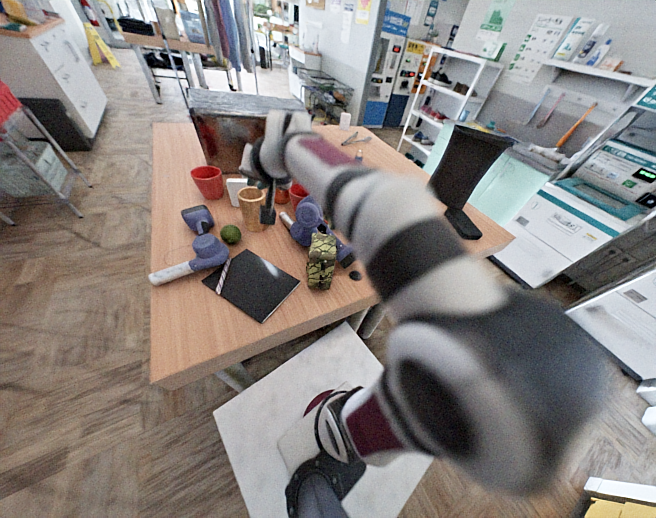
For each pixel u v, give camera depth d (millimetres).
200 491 850
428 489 965
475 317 80
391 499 482
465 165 975
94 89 2611
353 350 689
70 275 1336
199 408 1017
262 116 827
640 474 1142
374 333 1420
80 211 1686
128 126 2731
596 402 70
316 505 192
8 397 934
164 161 955
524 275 1882
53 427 898
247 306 559
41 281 1282
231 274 615
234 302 560
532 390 61
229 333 516
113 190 1906
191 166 965
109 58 4066
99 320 1195
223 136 835
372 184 115
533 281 1835
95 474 834
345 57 3555
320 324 641
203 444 939
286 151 198
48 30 2026
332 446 336
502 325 75
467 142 934
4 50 1705
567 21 1676
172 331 497
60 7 3593
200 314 534
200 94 808
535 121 1992
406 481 505
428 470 1008
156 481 848
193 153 1043
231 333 516
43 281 1284
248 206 672
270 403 561
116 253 1492
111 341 1138
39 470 818
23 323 1125
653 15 1375
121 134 2570
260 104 867
